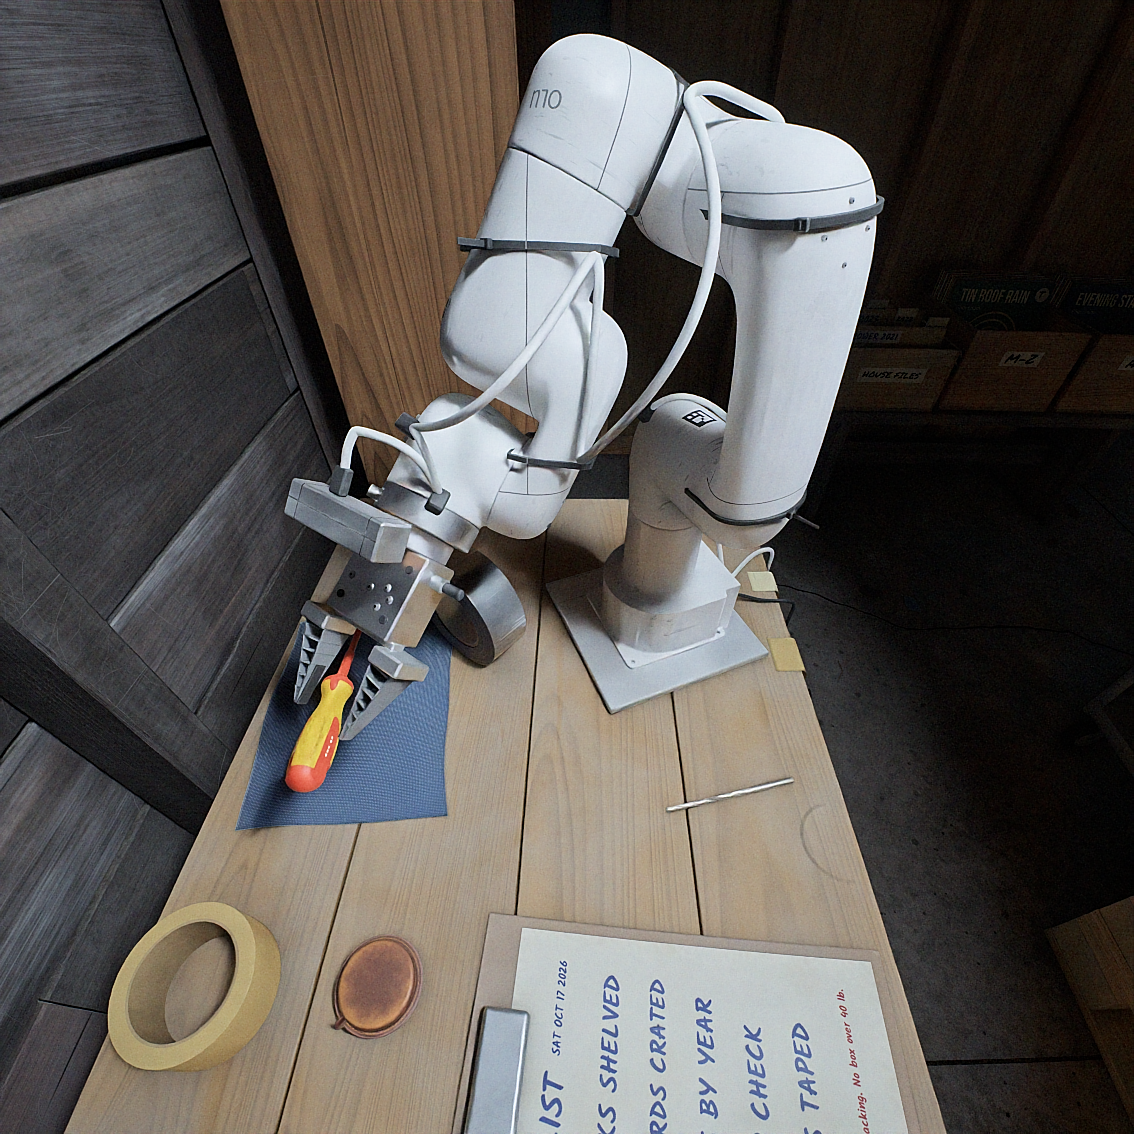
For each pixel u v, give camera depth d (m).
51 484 0.456
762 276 0.272
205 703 0.661
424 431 0.342
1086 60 1.409
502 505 0.374
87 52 0.466
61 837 0.463
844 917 0.434
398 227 0.639
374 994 0.387
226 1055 0.367
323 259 0.666
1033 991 0.967
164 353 0.584
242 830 0.492
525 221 0.291
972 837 1.173
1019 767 1.286
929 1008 0.958
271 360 0.795
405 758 0.542
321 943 0.427
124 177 0.516
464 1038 0.383
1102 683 1.450
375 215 0.630
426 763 0.537
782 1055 0.368
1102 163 1.577
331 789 0.519
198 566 0.646
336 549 0.772
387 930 0.434
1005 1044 0.913
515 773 0.530
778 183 0.252
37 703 0.413
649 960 0.412
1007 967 0.997
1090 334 1.458
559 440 0.345
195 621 0.641
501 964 0.413
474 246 0.307
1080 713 1.386
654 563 0.545
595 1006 0.392
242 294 0.720
